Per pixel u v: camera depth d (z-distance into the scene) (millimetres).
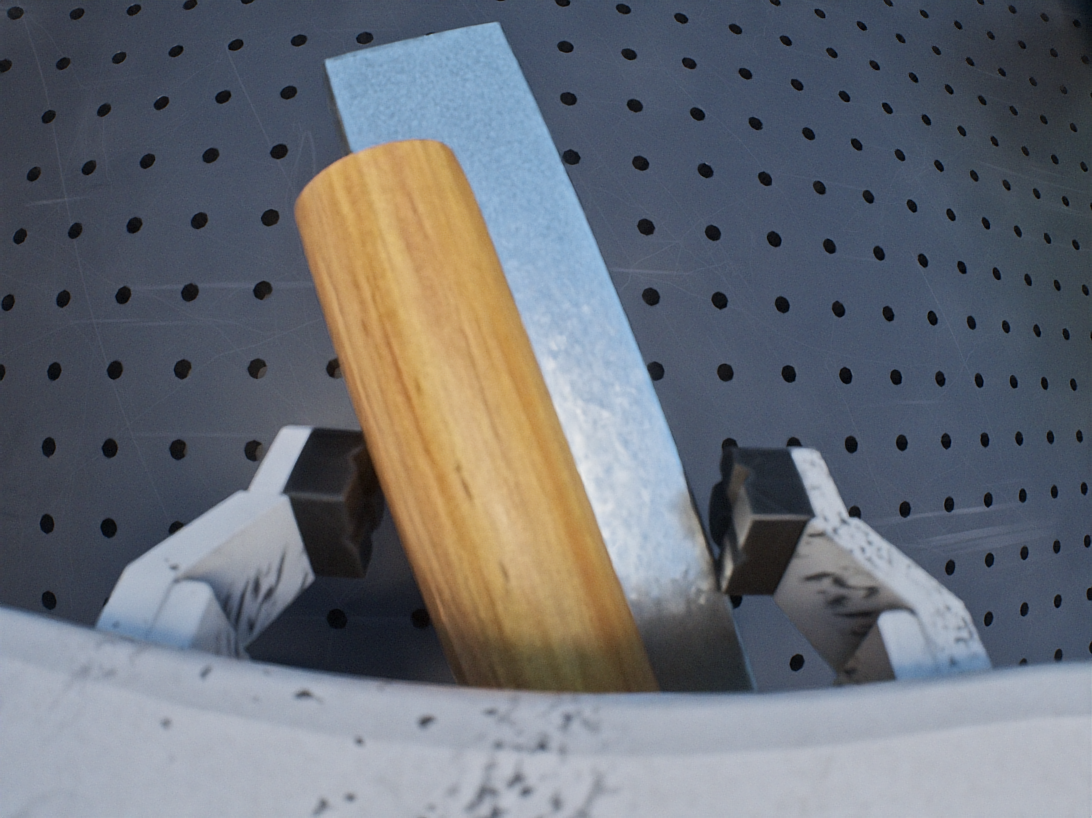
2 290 168
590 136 206
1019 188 242
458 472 81
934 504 208
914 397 213
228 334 179
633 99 212
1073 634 214
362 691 50
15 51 179
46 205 174
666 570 91
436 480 82
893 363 213
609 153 206
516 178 95
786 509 81
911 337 216
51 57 181
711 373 201
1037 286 235
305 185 189
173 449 175
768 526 81
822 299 212
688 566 92
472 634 82
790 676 191
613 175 205
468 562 81
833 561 76
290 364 181
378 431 86
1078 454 226
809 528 79
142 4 189
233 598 77
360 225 84
